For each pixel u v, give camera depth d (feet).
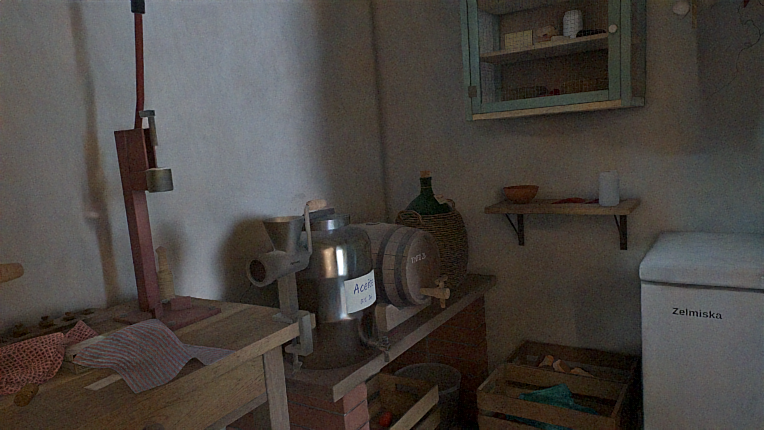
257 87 6.434
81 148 4.731
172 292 5.029
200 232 5.772
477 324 7.694
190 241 5.668
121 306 4.945
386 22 8.327
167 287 4.990
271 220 4.224
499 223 7.870
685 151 6.501
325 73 7.494
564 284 7.512
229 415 3.895
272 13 6.632
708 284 4.935
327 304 5.047
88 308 4.799
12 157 4.297
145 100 5.228
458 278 7.372
